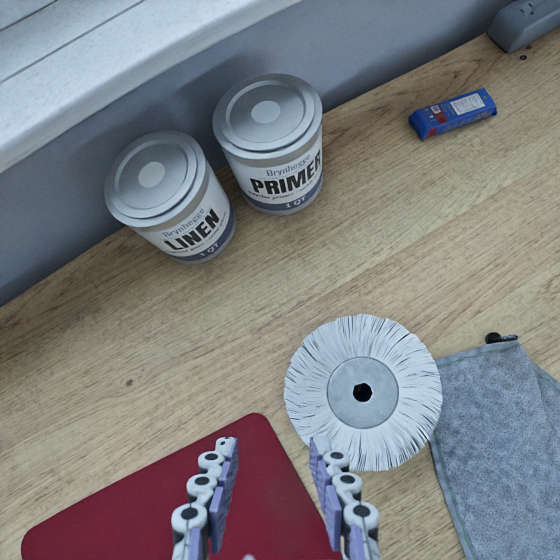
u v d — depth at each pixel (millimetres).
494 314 339
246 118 298
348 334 267
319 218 394
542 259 346
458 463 304
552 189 364
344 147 414
